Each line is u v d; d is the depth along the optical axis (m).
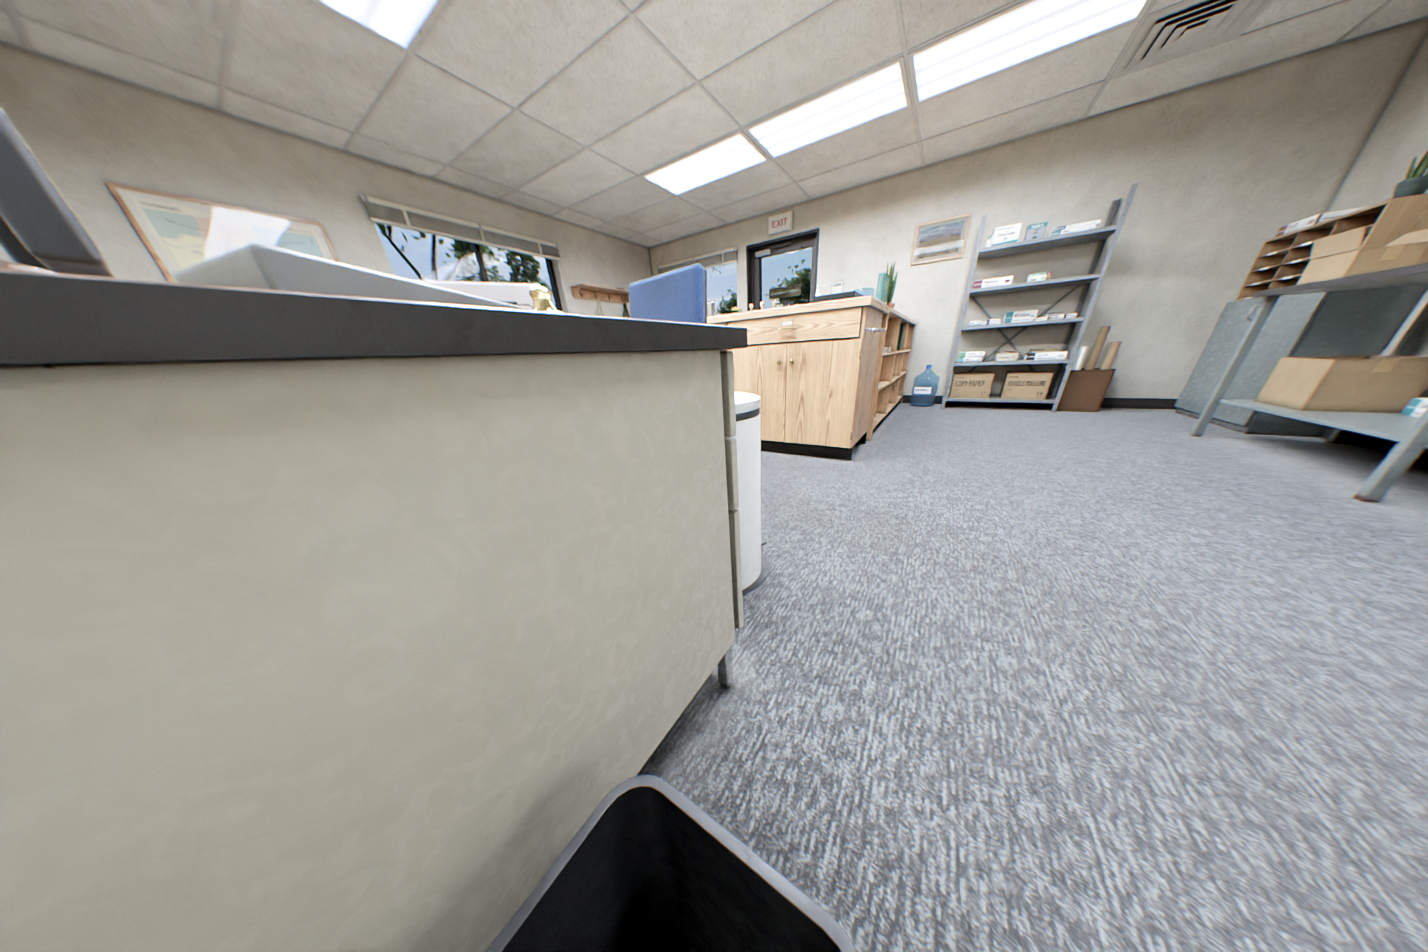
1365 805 0.512
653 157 3.037
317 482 0.176
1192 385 2.869
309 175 2.604
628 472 0.360
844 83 2.301
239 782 0.172
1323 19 2.025
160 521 0.141
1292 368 1.897
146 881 0.154
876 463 2.139
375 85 2.122
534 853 0.345
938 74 2.269
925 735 0.635
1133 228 2.906
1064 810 0.524
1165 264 2.888
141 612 0.141
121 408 0.130
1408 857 0.460
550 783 0.347
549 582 0.303
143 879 0.153
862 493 1.708
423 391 0.205
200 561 0.151
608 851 0.294
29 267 0.254
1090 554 1.134
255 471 0.159
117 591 0.136
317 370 0.169
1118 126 2.759
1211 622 0.845
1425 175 1.772
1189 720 0.636
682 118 2.564
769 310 2.053
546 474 0.282
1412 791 0.524
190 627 0.152
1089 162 2.899
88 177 1.965
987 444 2.407
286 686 0.180
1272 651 0.761
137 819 0.149
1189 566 1.050
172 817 0.157
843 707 0.693
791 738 0.642
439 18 1.737
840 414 2.074
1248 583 0.967
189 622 0.151
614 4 1.720
